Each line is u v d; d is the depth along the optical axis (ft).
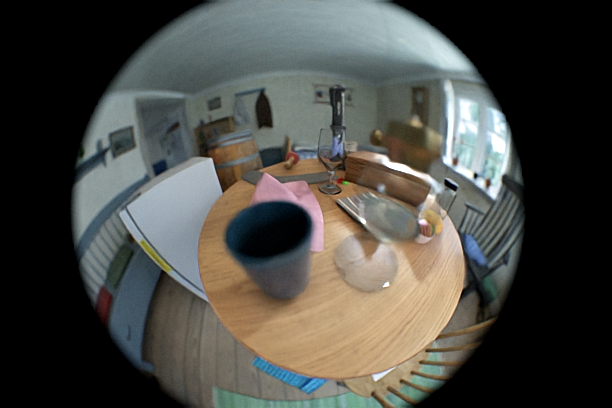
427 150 0.175
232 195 1.228
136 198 0.645
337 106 1.160
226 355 1.171
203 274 0.528
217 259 0.617
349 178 1.306
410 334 0.217
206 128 6.124
